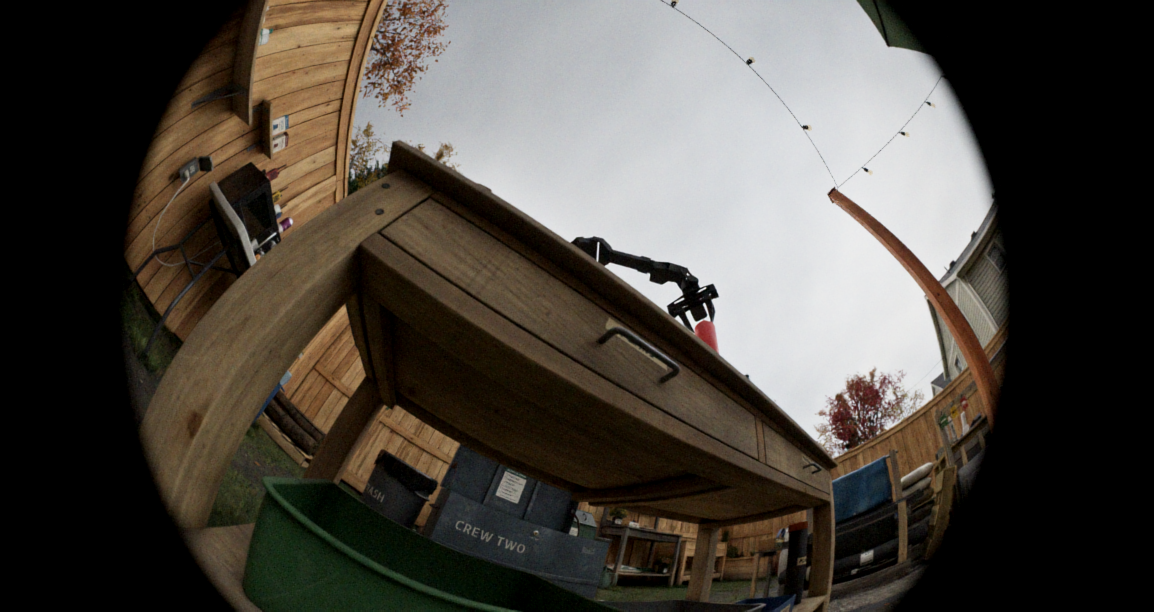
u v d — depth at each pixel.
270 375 0.172
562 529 2.079
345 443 0.555
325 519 0.253
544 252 0.411
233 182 0.522
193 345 0.082
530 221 0.387
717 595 1.520
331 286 0.243
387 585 0.116
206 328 0.100
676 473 0.529
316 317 0.235
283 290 0.179
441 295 0.286
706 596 0.700
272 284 0.172
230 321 0.125
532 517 2.038
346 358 2.729
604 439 0.474
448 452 2.846
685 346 0.457
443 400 0.577
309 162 1.135
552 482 0.866
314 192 1.339
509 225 0.395
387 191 0.322
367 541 0.277
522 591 0.353
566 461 0.624
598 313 0.404
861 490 0.867
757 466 0.403
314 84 0.743
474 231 0.368
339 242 0.243
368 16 0.652
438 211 0.353
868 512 0.704
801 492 0.454
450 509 1.246
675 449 0.367
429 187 0.371
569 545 1.417
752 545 3.084
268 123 0.573
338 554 0.109
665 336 0.454
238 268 0.785
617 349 0.382
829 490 0.569
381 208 0.302
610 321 0.407
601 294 0.434
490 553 1.178
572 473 0.694
